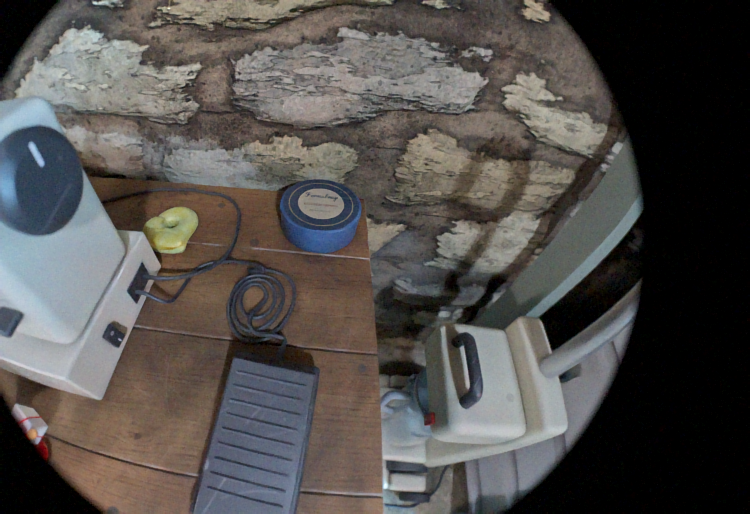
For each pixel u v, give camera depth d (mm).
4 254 168
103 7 367
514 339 476
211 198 506
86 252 252
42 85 449
